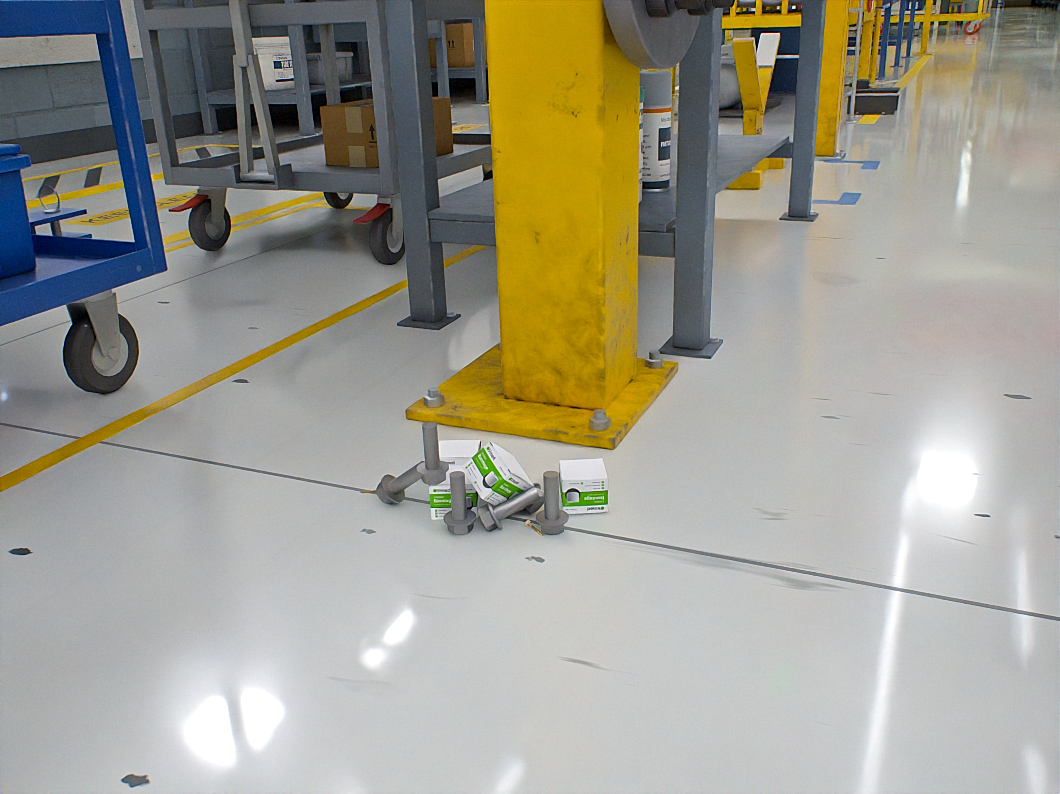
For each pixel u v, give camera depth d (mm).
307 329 1703
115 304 1410
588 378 1255
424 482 1032
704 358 1494
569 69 1120
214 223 2289
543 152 1169
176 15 2059
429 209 1627
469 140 2656
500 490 1004
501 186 1207
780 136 2399
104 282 1341
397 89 1560
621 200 1224
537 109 1153
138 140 1364
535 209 1200
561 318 1240
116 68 1316
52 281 1262
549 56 1124
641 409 1281
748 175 2845
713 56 1348
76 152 4140
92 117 4195
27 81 3884
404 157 1599
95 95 4195
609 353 1255
